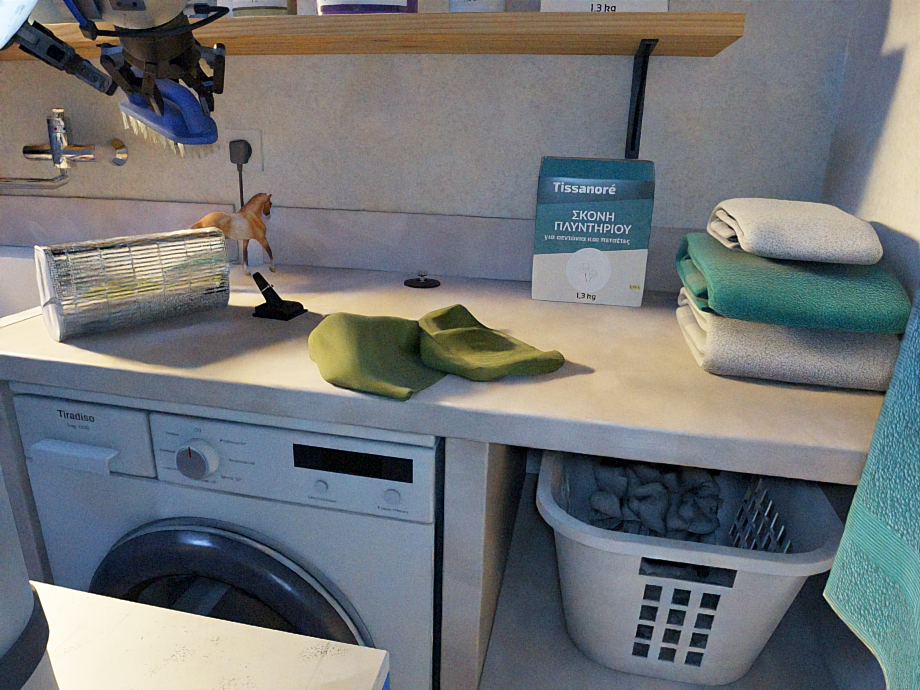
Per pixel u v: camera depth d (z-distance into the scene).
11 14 0.123
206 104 0.768
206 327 0.885
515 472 1.081
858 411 0.663
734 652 0.784
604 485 1.068
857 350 0.711
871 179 0.876
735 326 0.746
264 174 1.275
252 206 1.169
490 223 1.197
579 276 1.055
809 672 0.844
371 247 1.262
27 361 0.759
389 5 0.970
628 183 0.996
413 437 0.713
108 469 0.793
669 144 1.099
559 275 1.061
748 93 1.048
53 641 0.381
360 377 0.666
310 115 1.218
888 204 0.818
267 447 0.758
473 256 1.223
